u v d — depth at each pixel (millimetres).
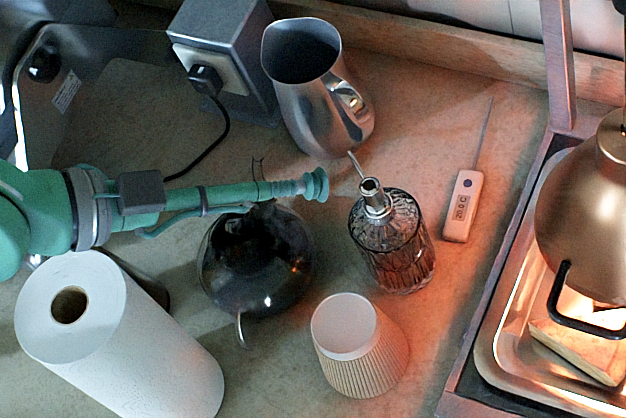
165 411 1064
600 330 811
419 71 1309
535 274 1061
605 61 1149
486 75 1271
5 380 1247
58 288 952
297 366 1154
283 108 1206
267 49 1187
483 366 1015
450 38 1231
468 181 1190
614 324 973
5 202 743
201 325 1212
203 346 1198
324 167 1275
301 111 1185
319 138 1223
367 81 1323
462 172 1199
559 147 1136
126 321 927
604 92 1189
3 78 1139
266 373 1160
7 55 1134
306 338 1168
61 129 1234
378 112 1294
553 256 870
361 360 1041
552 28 979
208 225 1279
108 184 808
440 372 1105
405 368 1114
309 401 1129
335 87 1132
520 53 1194
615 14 1097
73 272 957
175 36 1227
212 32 1207
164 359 1008
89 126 1412
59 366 916
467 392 1027
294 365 1155
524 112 1237
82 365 918
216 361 1176
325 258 1212
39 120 1192
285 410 1131
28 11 1146
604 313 983
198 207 853
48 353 920
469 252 1166
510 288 1048
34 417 1210
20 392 1232
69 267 961
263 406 1141
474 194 1181
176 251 1273
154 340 983
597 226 809
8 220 738
